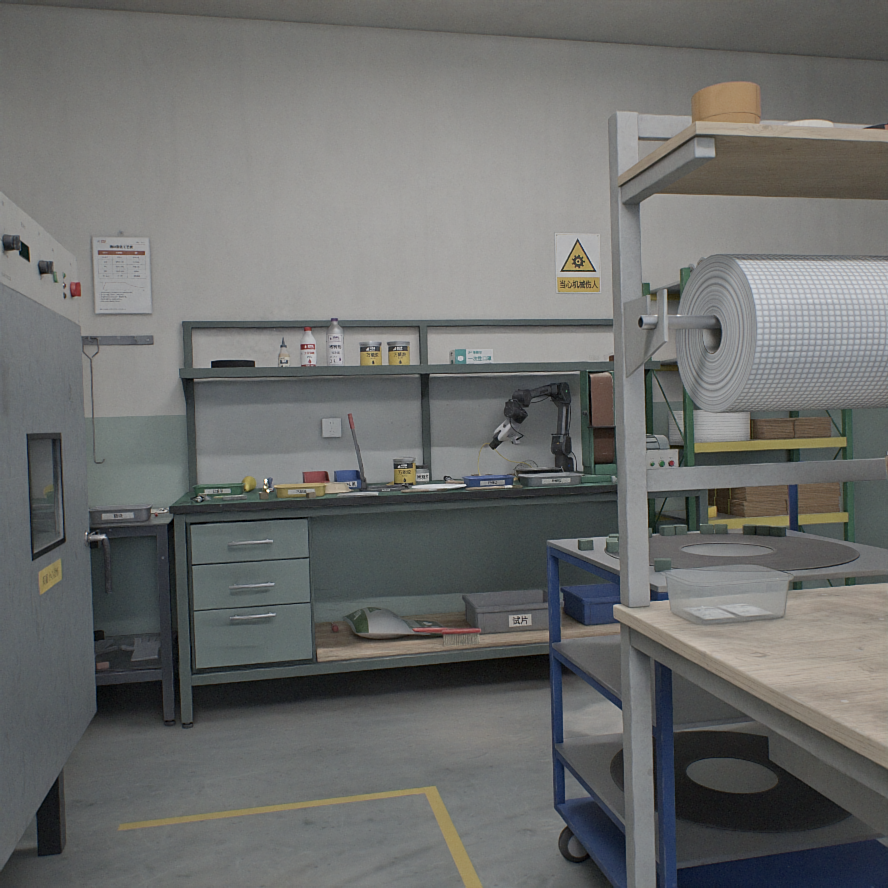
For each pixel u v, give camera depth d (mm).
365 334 4014
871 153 1314
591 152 4232
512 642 3518
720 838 1665
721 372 1357
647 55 4285
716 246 4381
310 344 3785
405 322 4012
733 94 1304
